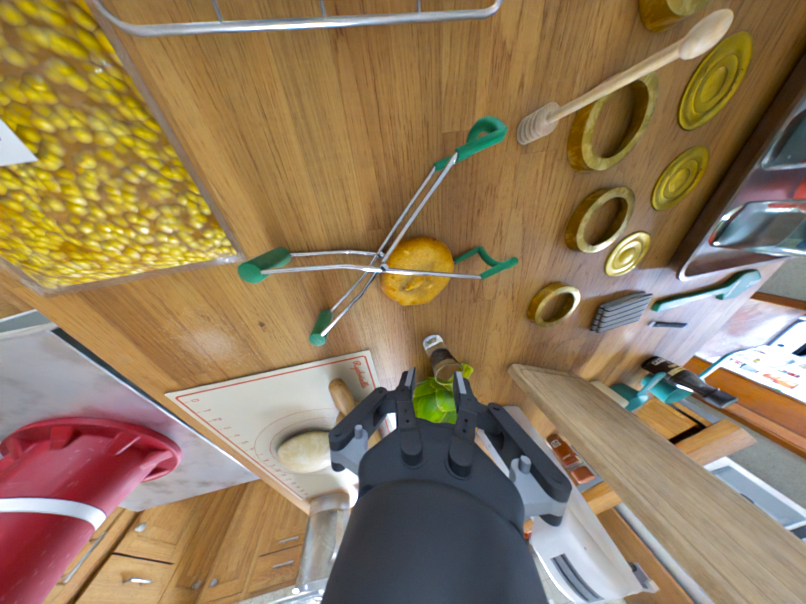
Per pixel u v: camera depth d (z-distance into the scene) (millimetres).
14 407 251
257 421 302
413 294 221
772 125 193
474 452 104
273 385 270
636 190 218
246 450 335
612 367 413
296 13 120
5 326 314
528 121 158
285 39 124
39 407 257
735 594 132
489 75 149
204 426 290
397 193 179
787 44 172
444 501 61
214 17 116
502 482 89
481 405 146
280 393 280
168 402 256
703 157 211
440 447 106
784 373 2264
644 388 406
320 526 440
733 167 219
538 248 234
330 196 171
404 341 273
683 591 986
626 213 215
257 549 1335
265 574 1222
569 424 238
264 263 143
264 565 1255
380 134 156
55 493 240
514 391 394
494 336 300
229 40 121
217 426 292
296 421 319
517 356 336
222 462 391
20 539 212
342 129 150
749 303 2007
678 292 323
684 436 951
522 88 156
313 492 467
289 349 246
